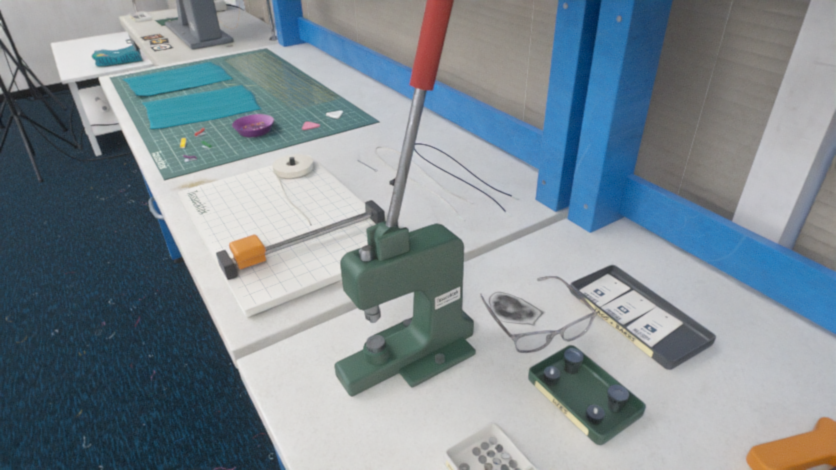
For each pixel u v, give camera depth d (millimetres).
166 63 2020
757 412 679
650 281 895
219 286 908
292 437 666
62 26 3894
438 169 1234
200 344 1873
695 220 891
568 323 819
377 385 730
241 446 1540
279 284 877
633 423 671
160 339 1897
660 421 673
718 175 973
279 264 921
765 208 876
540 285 893
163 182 1212
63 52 3278
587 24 876
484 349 779
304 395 718
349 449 651
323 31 1896
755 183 877
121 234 2447
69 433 1584
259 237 989
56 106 3808
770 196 863
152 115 1529
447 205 1105
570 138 990
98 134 3067
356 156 1297
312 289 882
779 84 835
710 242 881
